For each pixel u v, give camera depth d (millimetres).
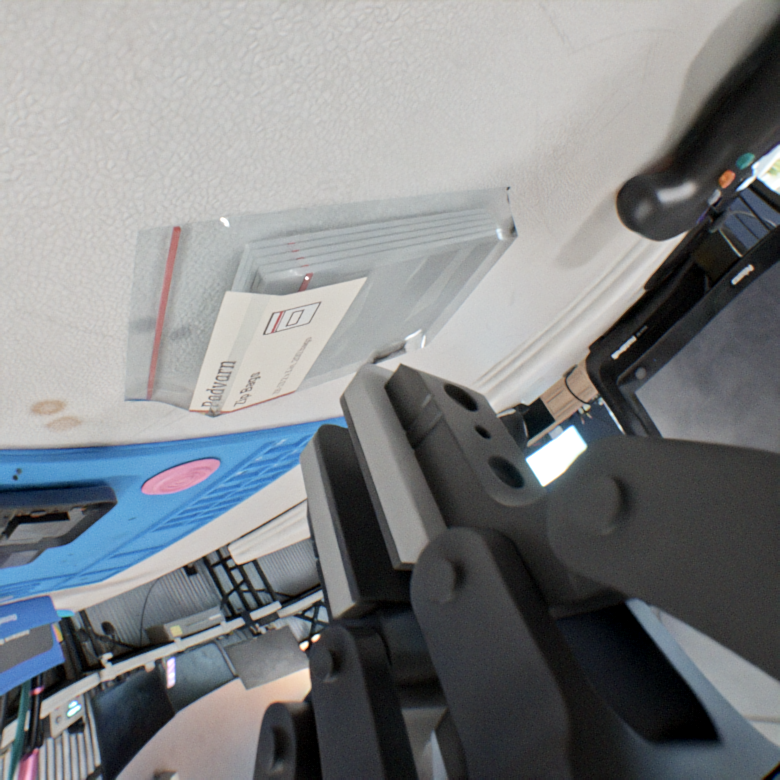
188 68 64
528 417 4083
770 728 1923
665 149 197
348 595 55
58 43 51
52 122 59
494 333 274
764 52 171
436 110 96
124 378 118
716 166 177
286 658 2300
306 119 82
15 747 333
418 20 75
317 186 97
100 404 123
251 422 188
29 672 338
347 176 99
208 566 2825
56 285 83
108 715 1649
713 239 576
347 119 86
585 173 161
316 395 199
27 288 79
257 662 2307
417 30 77
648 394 580
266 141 82
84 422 127
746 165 169
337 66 76
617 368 754
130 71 60
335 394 210
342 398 81
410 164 106
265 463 236
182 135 72
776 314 470
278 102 76
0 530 148
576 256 244
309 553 3563
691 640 2479
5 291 77
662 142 186
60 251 77
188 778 1879
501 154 121
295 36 68
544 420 3972
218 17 60
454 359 272
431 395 67
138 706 1794
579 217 195
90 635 1778
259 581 3115
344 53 74
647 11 100
